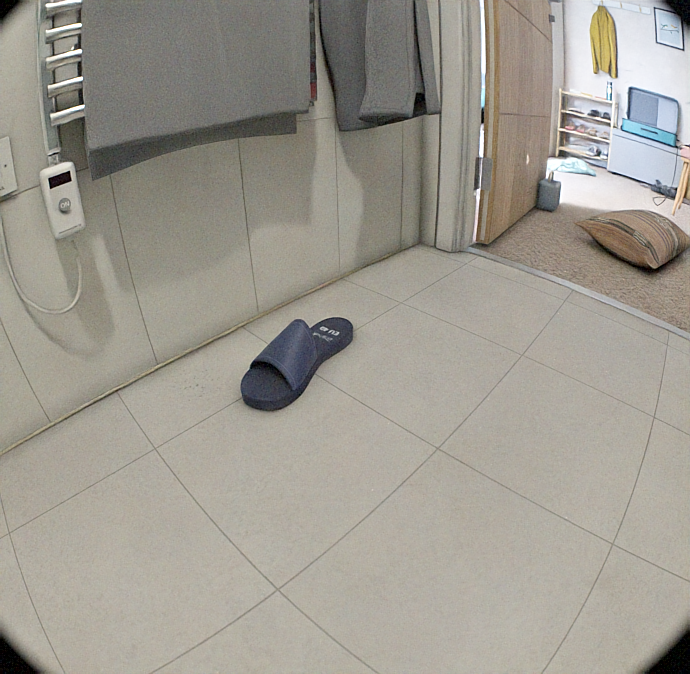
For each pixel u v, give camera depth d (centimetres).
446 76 90.9
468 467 53.5
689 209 207.9
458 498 49.2
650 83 237.1
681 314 85.9
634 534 39.2
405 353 76.6
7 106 36.0
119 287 62.8
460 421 61.2
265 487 51.9
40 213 47.5
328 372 72.5
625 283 101.1
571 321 84.3
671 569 32.7
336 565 42.0
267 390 65.0
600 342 76.9
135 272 64.2
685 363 68.2
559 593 35.1
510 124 108.5
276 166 77.2
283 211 83.1
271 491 51.3
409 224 117.5
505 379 69.0
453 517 46.8
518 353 75.2
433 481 51.9
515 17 91.2
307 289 97.1
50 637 27.9
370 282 101.4
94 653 28.1
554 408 61.8
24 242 47.0
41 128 37.8
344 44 70.5
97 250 57.4
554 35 257.6
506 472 52.0
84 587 35.6
